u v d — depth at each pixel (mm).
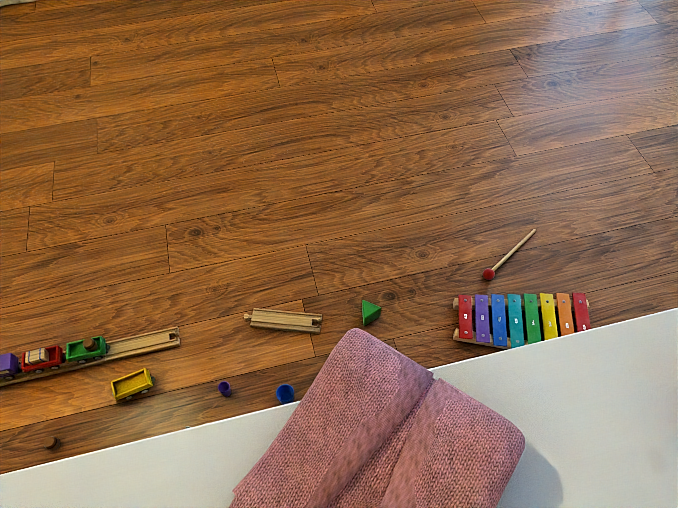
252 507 291
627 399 346
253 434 334
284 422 338
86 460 326
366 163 1330
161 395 1015
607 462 325
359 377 312
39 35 1607
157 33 1612
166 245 1199
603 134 1384
